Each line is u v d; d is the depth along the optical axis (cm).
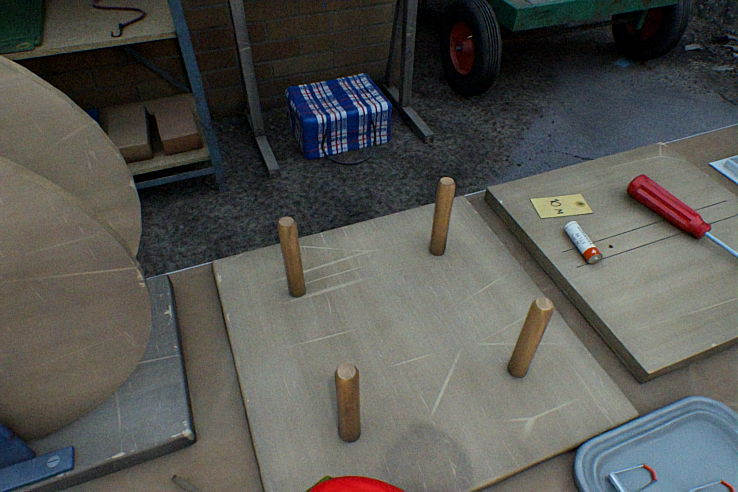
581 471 36.0
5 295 26.9
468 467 36.3
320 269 49.5
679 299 46.5
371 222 54.3
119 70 181.9
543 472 37.2
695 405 40.2
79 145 32.6
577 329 46.2
